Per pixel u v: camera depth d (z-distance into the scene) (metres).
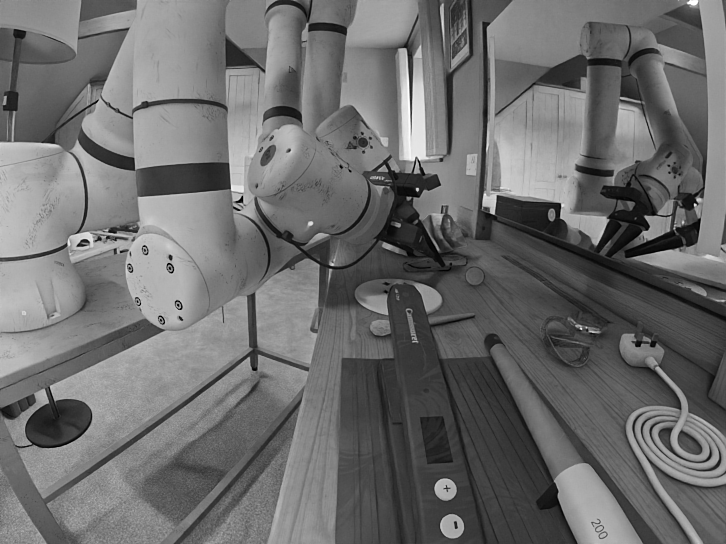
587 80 0.444
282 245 0.394
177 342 1.484
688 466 0.124
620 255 0.366
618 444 0.171
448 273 0.640
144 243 0.253
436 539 0.098
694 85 0.239
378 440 0.213
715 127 0.217
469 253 0.800
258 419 1.029
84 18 2.371
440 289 0.551
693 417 0.165
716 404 0.171
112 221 0.525
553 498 0.130
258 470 0.796
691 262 0.245
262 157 0.371
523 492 0.150
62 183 0.407
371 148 0.592
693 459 0.126
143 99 0.252
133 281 0.263
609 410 0.211
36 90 2.563
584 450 0.173
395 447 0.191
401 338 0.223
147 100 0.251
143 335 0.443
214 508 0.637
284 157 0.334
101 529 0.485
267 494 0.711
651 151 0.315
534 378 0.280
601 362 0.287
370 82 2.866
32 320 0.340
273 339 1.630
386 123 2.894
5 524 0.384
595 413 0.212
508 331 0.387
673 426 0.165
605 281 0.436
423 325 0.236
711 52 0.210
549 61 0.557
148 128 0.252
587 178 0.454
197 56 0.263
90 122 0.453
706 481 0.105
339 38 0.922
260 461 0.833
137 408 0.971
